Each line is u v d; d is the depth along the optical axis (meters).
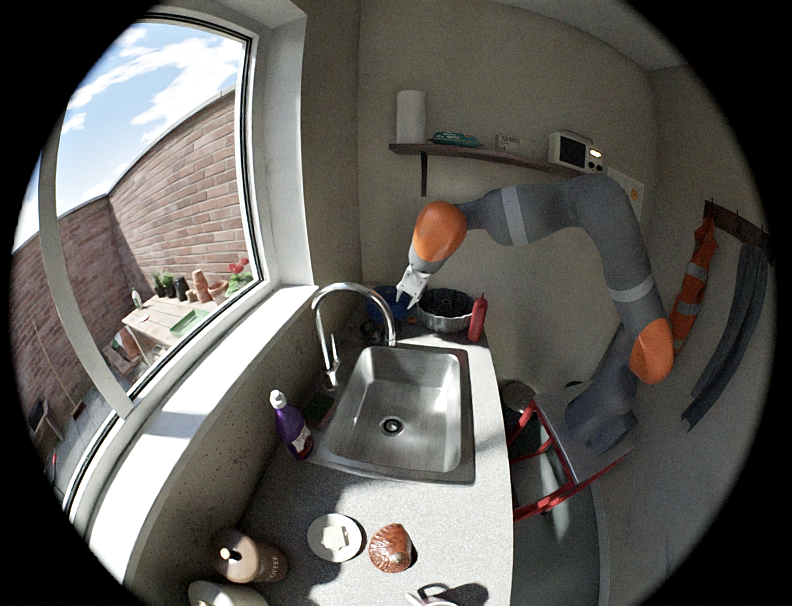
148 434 0.219
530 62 0.524
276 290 0.688
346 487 0.439
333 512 0.381
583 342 1.178
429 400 0.868
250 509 0.347
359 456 0.665
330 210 0.757
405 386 0.931
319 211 0.681
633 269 0.306
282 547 0.286
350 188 0.905
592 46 0.310
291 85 0.406
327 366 0.653
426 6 0.438
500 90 0.651
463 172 0.888
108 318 1.544
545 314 1.144
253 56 0.307
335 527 0.340
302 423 0.467
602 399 0.487
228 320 0.503
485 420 0.596
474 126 0.771
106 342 1.495
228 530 0.211
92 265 1.188
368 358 0.898
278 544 0.290
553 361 1.287
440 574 0.256
